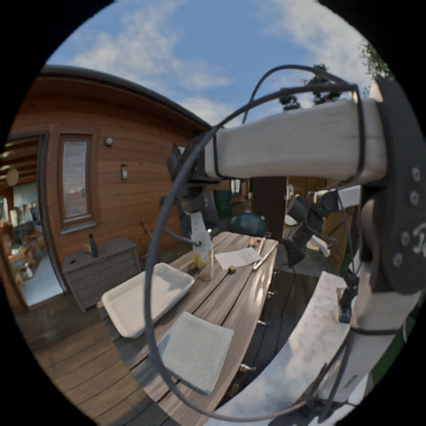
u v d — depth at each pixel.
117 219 1.623
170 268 0.499
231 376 0.153
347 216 1.302
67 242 0.912
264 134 0.098
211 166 0.144
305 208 0.311
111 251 1.180
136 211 1.921
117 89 0.794
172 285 0.445
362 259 0.068
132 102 1.241
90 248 1.037
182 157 0.179
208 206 0.326
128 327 0.235
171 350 0.203
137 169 1.826
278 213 2.749
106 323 0.218
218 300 0.387
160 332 0.251
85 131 0.907
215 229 0.339
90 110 0.860
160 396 0.094
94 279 0.923
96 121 1.008
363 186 0.070
